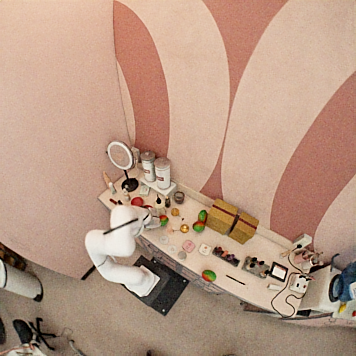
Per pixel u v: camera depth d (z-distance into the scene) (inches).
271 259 29.13
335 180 15.03
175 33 16.03
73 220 36.12
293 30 6.83
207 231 35.15
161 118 30.57
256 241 32.73
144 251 61.25
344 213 15.52
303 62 9.49
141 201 40.47
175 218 37.62
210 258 30.57
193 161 33.43
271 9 5.99
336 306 10.54
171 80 23.00
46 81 15.75
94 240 15.40
